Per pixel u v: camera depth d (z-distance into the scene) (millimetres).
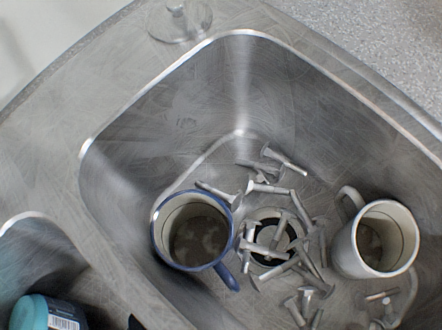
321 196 399
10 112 274
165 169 379
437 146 233
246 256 364
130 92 268
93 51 292
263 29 291
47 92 276
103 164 281
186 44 287
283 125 380
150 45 289
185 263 369
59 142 252
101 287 364
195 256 372
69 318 287
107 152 279
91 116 260
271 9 300
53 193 234
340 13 302
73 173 240
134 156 316
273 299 352
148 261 261
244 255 365
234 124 426
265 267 368
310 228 359
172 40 285
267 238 379
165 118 317
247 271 362
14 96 283
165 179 394
